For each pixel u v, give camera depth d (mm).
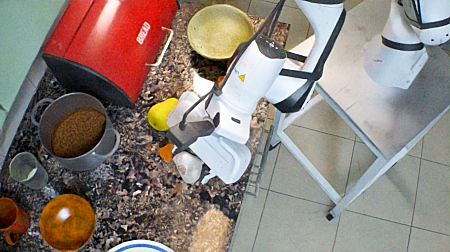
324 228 1936
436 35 977
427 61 1356
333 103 1323
